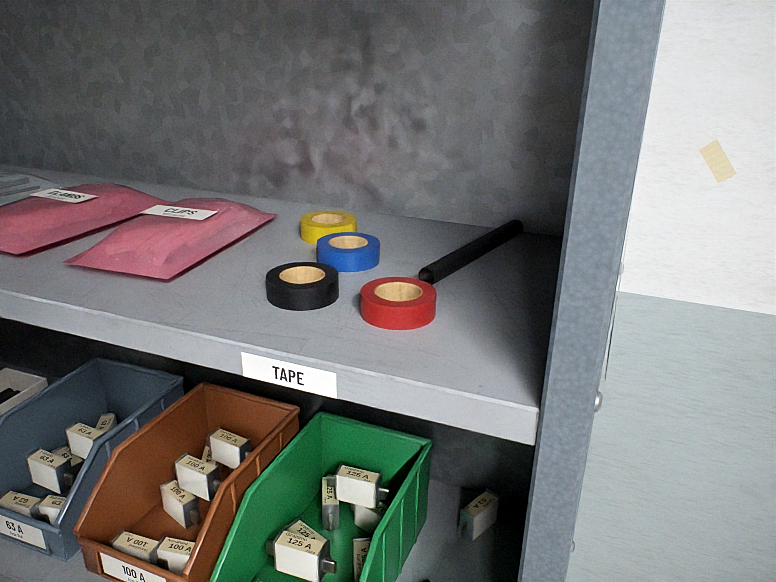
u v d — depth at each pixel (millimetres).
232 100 780
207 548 681
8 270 579
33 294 532
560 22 613
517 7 622
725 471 738
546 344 463
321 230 646
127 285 552
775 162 606
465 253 593
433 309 493
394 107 706
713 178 630
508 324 492
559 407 377
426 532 791
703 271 666
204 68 778
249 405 852
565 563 420
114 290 541
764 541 752
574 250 339
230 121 792
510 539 782
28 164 950
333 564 645
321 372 435
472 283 566
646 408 745
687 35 595
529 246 658
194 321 490
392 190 744
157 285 552
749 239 639
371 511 768
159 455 812
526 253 639
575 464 387
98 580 718
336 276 527
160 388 907
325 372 433
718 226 645
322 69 721
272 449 778
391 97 703
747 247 642
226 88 777
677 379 719
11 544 764
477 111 674
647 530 805
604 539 835
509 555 759
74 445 827
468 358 443
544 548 419
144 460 787
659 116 628
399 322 478
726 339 682
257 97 765
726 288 664
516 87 650
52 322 528
